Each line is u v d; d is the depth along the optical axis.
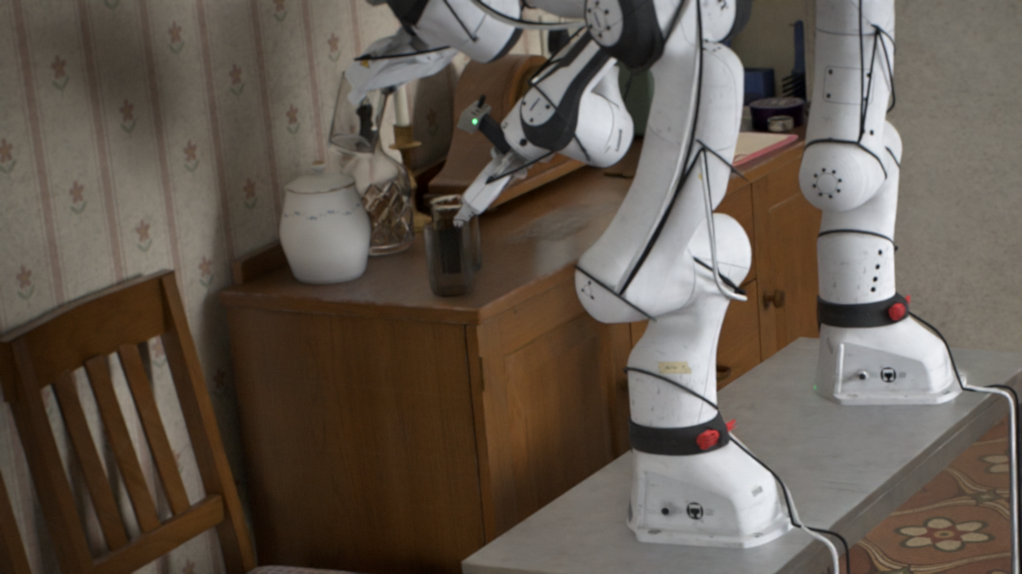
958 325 6.217
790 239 4.857
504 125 4.004
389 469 4.074
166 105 3.973
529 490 4.109
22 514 3.780
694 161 3.309
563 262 4.119
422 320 3.946
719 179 3.357
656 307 3.411
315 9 4.282
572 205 4.473
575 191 4.569
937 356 4.007
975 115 6.030
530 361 4.079
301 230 4.046
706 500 3.483
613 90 3.942
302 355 4.073
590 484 3.738
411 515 4.085
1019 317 6.150
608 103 3.923
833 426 3.911
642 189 3.368
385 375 4.019
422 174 4.530
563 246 4.214
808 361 4.226
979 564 5.204
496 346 3.977
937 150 6.094
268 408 4.135
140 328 3.901
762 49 6.405
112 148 3.874
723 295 3.475
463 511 4.040
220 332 4.145
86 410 3.881
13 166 3.692
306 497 4.161
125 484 3.848
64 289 3.812
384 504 4.100
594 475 3.773
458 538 4.061
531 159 4.018
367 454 4.082
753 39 6.407
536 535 3.558
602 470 3.791
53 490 3.689
